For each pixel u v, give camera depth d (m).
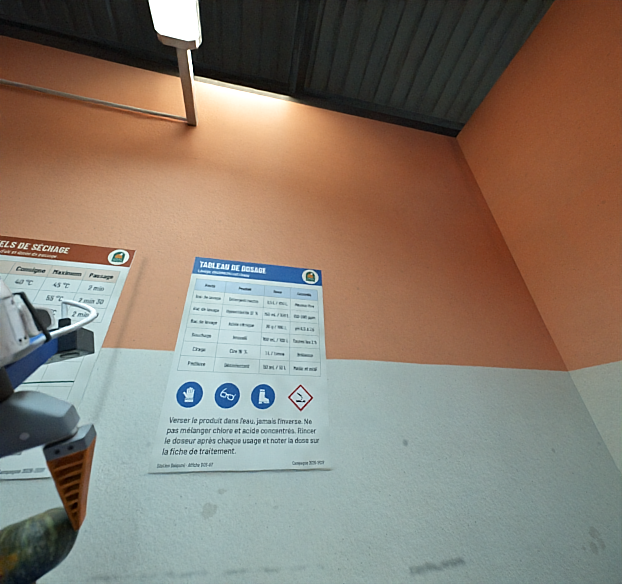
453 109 4.437
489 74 4.117
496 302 1.085
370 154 1.410
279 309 0.875
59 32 3.482
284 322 0.857
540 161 1.162
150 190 1.008
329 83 4.095
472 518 0.703
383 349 0.885
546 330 1.066
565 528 0.738
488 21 3.688
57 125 1.071
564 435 0.866
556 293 1.051
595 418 0.909
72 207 0.907
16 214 0.856
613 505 0.793
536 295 1.123
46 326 0.291
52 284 0.770
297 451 0.693
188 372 0.731
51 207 0.892
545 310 1.084
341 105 1.597
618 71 0.943
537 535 0.716
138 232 0.912
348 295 0.958
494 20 3.711
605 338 0.901
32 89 1.124
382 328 0.922
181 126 1.219
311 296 0.922
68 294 0.766
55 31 3.475
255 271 0.925
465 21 3.673
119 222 0.916
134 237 0.900
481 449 0.792
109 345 0.727
